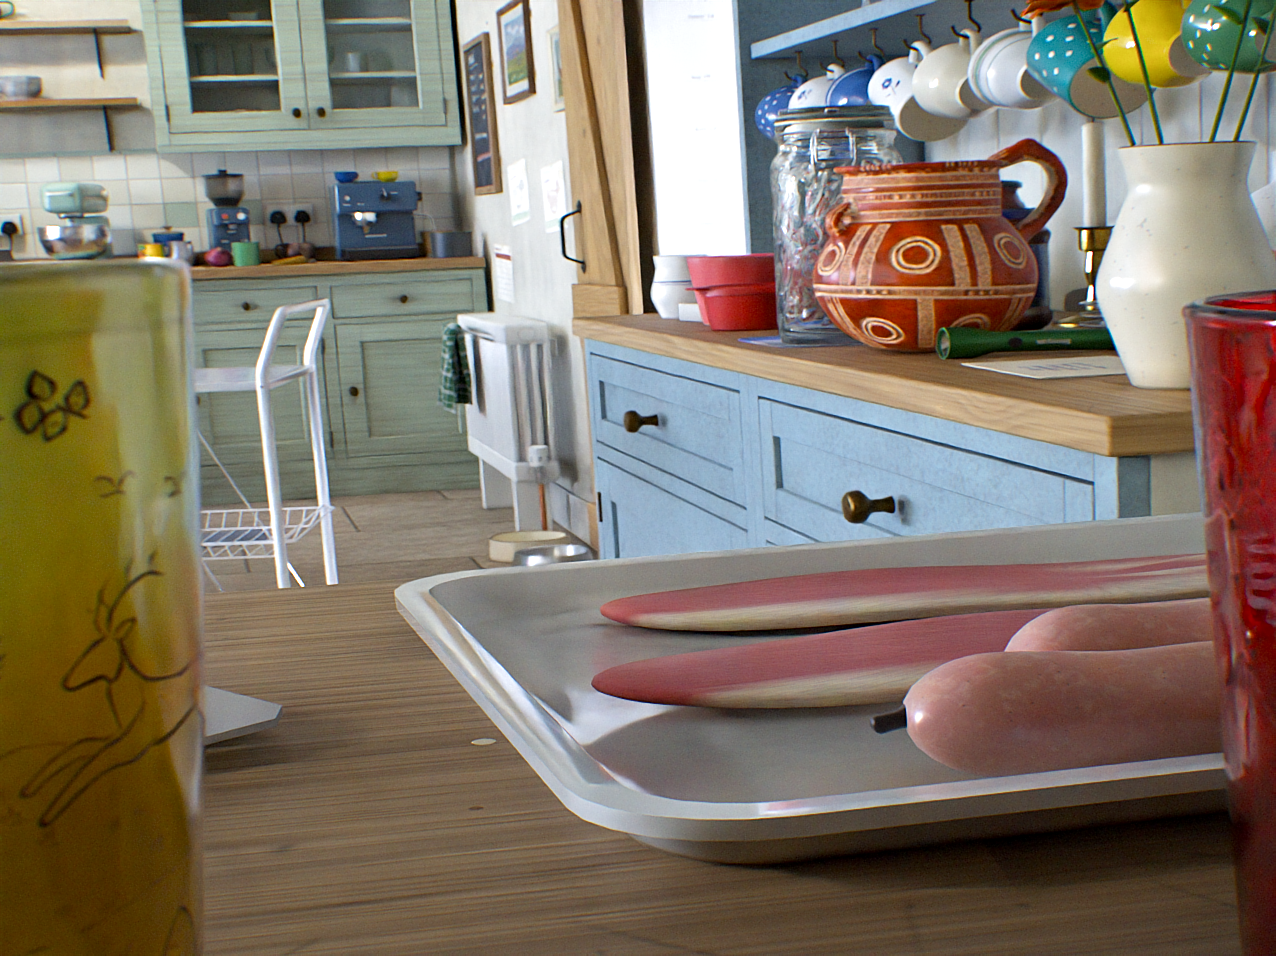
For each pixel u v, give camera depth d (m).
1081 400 1.219
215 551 5.326
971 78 1.824
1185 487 1.157
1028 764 0.311
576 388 5.170
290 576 4.889
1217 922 0.262
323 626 0.484
